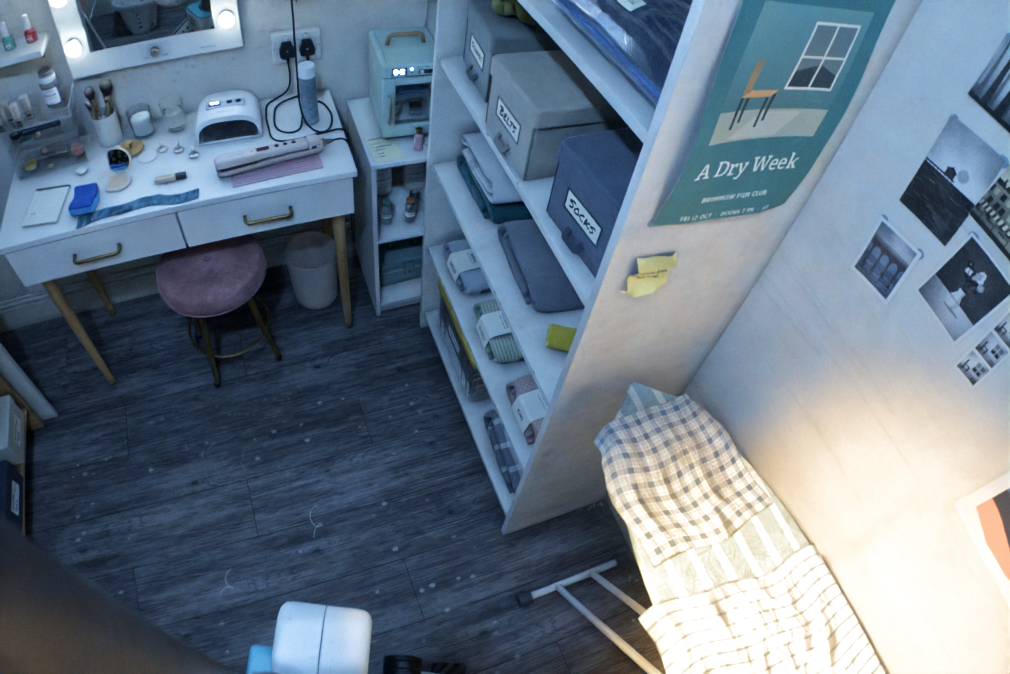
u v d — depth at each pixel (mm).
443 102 1511
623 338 1087
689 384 1413
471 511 1870
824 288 969
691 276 1005
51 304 1966
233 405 1952
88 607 109
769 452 1191
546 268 1407
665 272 945
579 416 1298
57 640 89
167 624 1508
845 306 934
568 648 1658
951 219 715
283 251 2283
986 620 751
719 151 754
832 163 888
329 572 1688
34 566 90
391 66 1579
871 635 989
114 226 1401
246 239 1788
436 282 2083
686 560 983
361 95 1906
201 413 1914
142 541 1631
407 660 1277
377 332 2216
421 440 1989
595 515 1920
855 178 854
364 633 511
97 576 1540
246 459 1849
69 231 1343
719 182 808
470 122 1597
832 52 677
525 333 1359
